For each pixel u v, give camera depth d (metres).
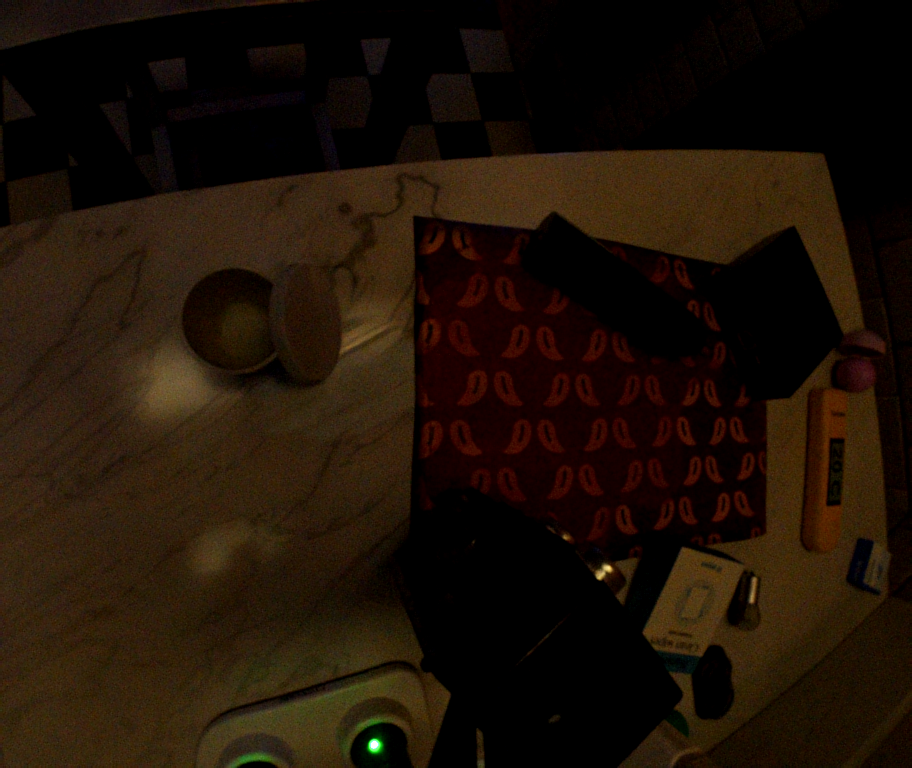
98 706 0.210
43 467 0.210
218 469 0.237
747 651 0.350
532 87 1.268
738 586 0.347
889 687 0.318
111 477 0.221
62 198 0.926
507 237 0.292
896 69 0.391
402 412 0.269
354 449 0.260
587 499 0.302
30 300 0.211
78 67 0.305
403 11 0.365
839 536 0.395
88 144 0.411
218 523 0.236
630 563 0.314
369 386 0.263
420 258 0.274
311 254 0.257
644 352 0.322
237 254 0.245
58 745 0.201
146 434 0.227
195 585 0.230
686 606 0.291
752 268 0.322
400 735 0.232
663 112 0.884
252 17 0.321
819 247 0.400
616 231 0.322
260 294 0.231
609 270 0.274
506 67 1.285
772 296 0.326
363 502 0.260
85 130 0.380
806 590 0.377
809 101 0.496
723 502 0.337
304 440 0.252
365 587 0.258
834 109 0.466
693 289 0.339
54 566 0.209
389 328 0.268
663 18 0.672
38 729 0.198
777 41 0.625
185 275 0.236
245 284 0.224
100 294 0.223
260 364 0.204
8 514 0.203
